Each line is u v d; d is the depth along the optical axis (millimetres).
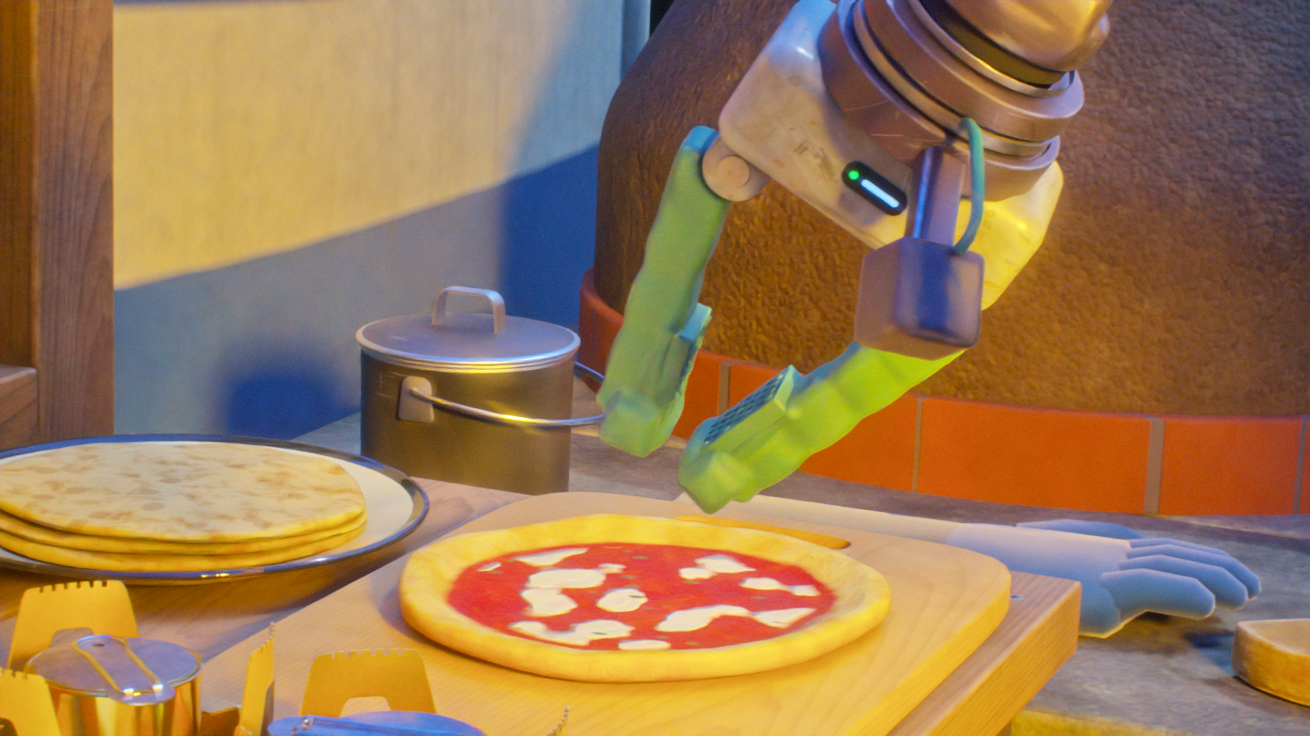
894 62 718
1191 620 1521
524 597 1166
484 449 1551
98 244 1460
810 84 729
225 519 1252
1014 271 740
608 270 1971
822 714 1066
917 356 693
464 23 2171
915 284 674
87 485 1298
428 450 1552
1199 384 1719
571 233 2426
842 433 790
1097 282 1707
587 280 2060
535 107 2318
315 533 1260
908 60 712
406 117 2095
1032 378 1727
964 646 1179
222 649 1166
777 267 1792
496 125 2249
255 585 1252
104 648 980
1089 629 1472
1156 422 1714
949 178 711
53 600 1008
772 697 1083
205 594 1237
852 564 1208
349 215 2032
